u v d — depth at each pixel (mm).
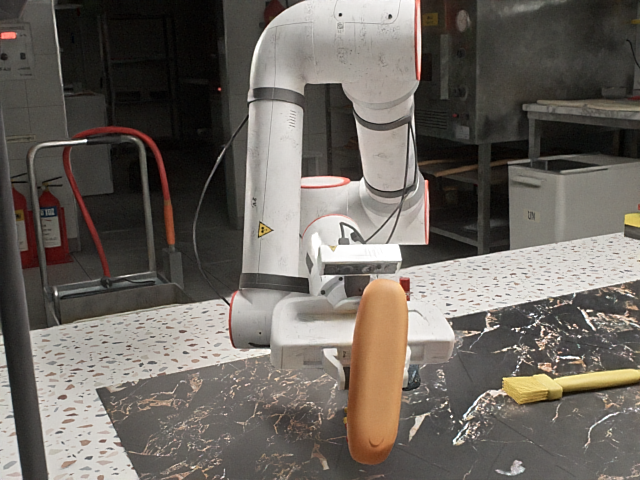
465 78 3935
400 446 966
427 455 942
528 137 4054
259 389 1142
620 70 4220
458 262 1762
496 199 5014
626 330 1315
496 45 3867
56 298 2613
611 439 963
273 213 1093
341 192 1468
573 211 3630
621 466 902
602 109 3497
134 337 1375
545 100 3921
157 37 9755
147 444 994
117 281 2931
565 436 975
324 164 5700
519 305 1458
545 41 3982
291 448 971
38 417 575
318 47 1104
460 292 1552
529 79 3987
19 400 565
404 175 1341
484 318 1397
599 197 3677
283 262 1088
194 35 9937
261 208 1096
